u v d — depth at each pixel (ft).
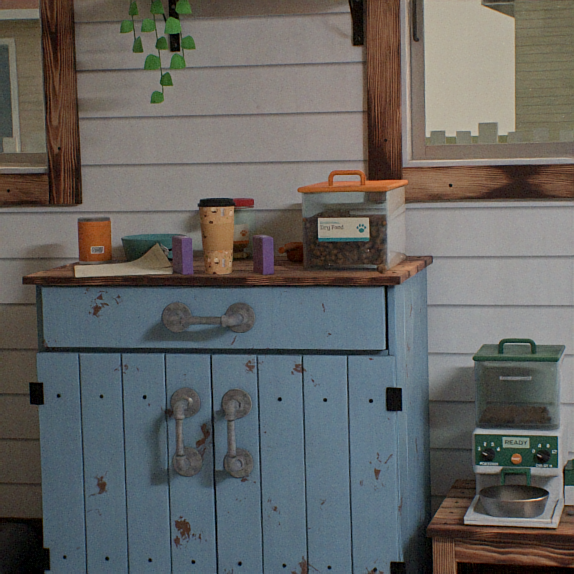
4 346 13.591
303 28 12.692
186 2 12.139
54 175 13.248
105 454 11.929
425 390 12.614
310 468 11.573
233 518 11.752
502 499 11.760
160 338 11.725
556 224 12.407
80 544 12.055
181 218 13.102
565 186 12.298
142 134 13.098
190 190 13.058
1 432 13.686
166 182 13.097
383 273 11.378
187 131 13.007
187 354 11.698
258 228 12.961
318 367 11.474
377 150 12.601
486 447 11.751
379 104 12.557
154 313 11.714
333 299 11.391
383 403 11.394
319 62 12.693
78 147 13.189
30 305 13.495
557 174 12.301
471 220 12.555
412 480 12.024
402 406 11.614
